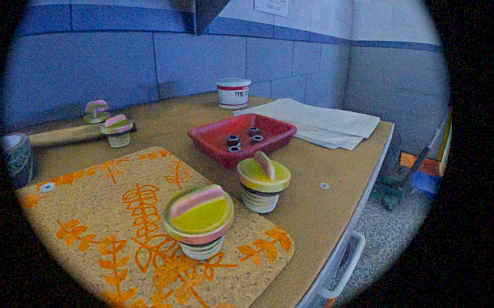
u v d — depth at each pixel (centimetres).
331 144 31.8
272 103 55.8
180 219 12.8
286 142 31.7
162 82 65.0
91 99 51.3
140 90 60.4
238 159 25.2
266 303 10.8
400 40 165.5
